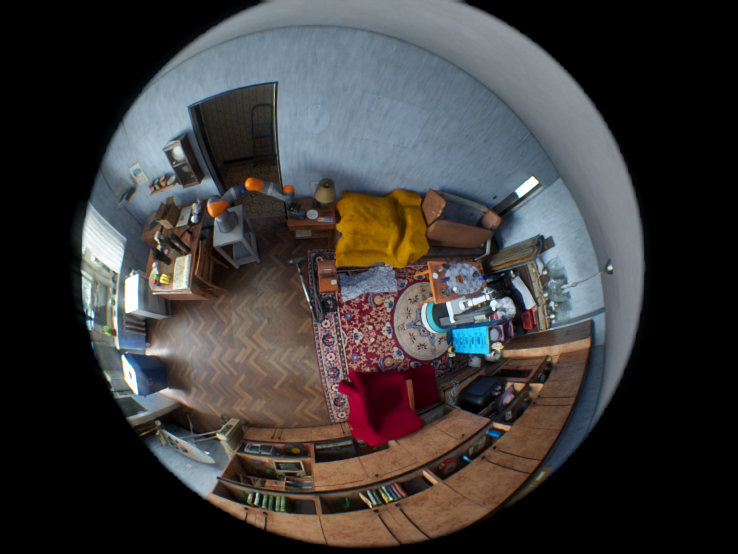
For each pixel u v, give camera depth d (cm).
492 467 35.0
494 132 125.9
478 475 34.4
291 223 193.2
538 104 20.1
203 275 152.7
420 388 181.3
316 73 72.4
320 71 71.3
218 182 149.2
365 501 40.1
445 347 250.9
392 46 52.4
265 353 185.9
